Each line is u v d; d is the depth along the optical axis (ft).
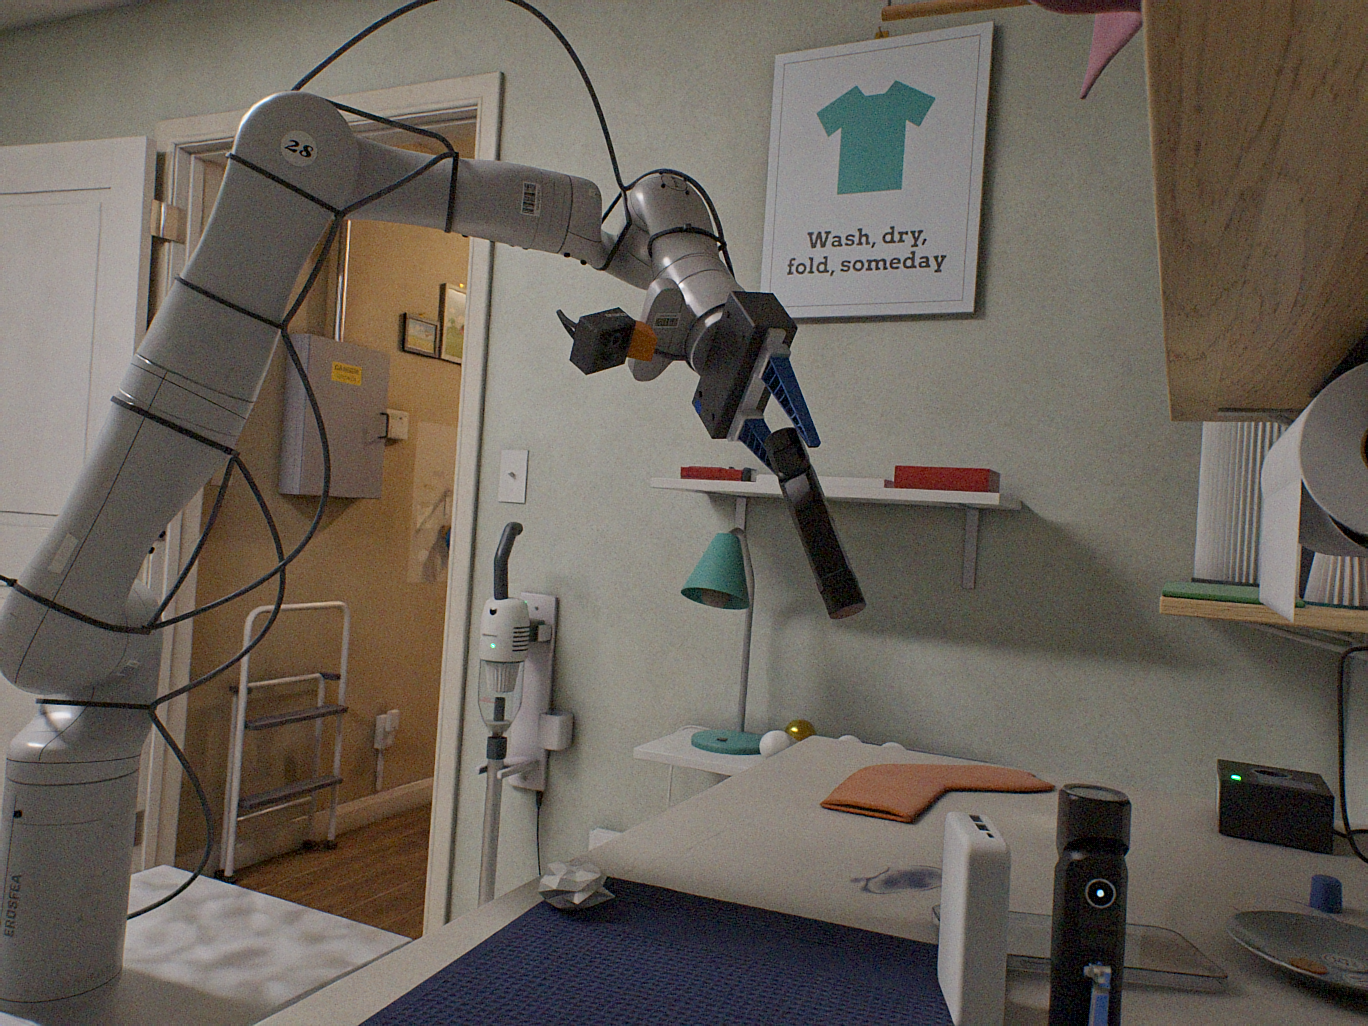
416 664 12.731
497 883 7.299
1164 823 3.138
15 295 9.221
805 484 2.415
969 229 5.992
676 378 6.842
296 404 10.575
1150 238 5.636
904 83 6.190
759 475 6.561
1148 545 5.580
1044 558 5.803
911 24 6.251
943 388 6.081
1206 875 2.668
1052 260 5.848
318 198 2.656
